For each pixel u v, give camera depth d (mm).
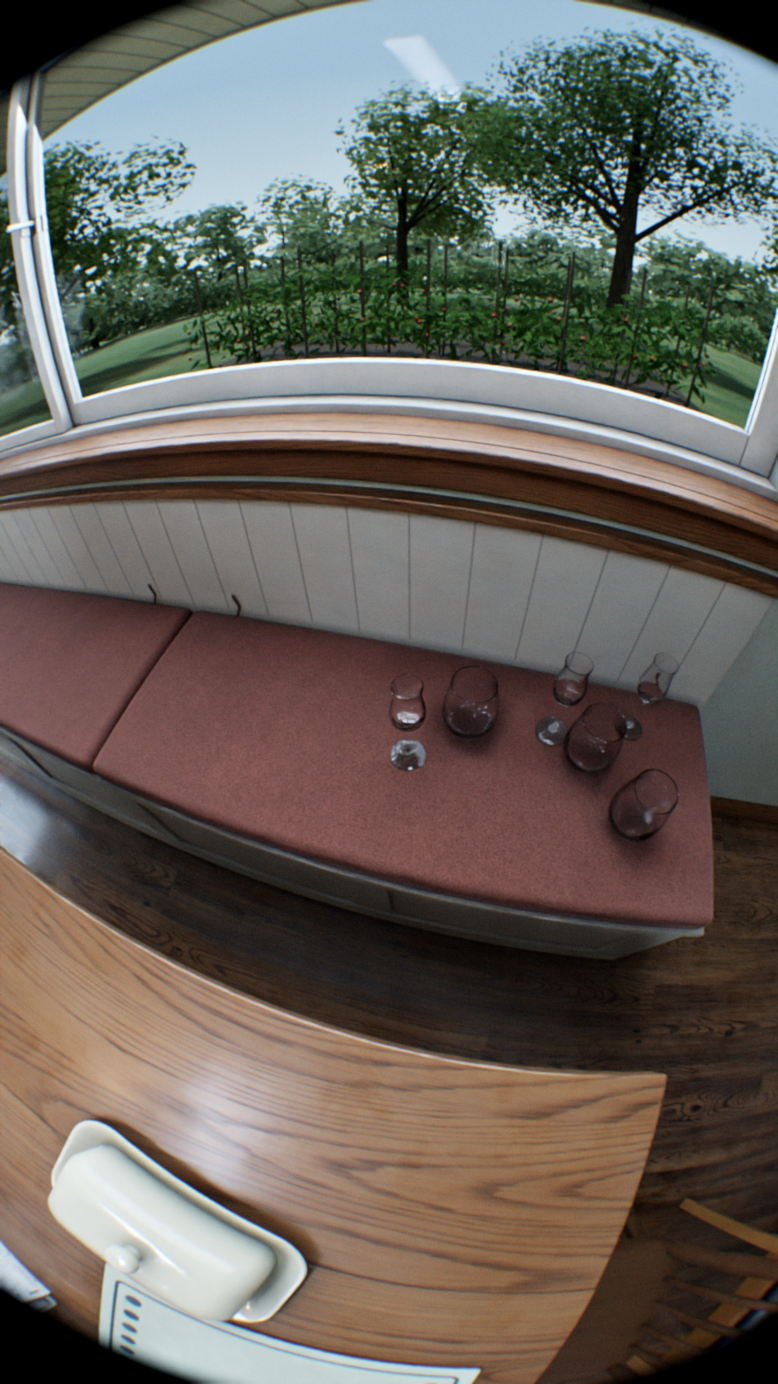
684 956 864
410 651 856
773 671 695
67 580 997
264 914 961
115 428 728
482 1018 818
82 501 744
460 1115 200
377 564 747
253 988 846
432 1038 791
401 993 857
